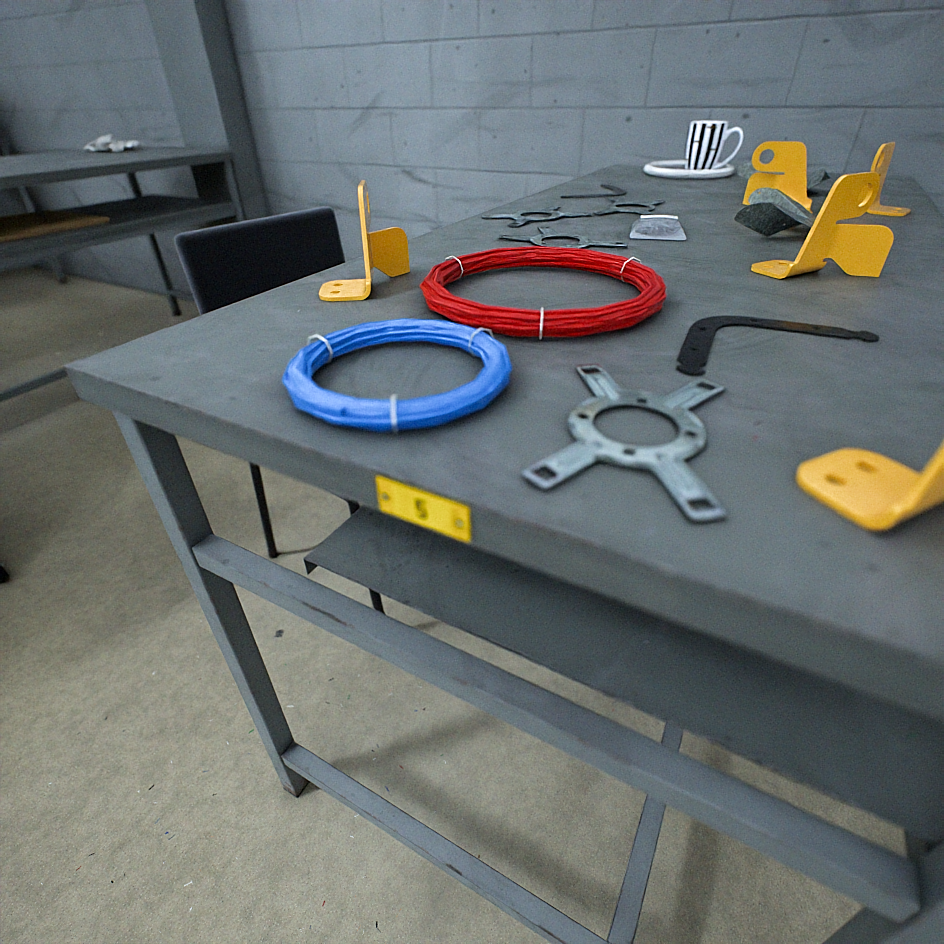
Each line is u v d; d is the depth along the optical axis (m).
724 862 0.892
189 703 1.140
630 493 0.330
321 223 1.226
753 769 1.012
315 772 0.875
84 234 1.979
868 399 0.423
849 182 0.638
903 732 0.408
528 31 1.757
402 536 0.597
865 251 0.677
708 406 0.418
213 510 1.667
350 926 0.831
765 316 0.578
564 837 0.925
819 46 1.450
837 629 0.248
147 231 2.174
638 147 1.773
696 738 1.062
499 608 0.512
